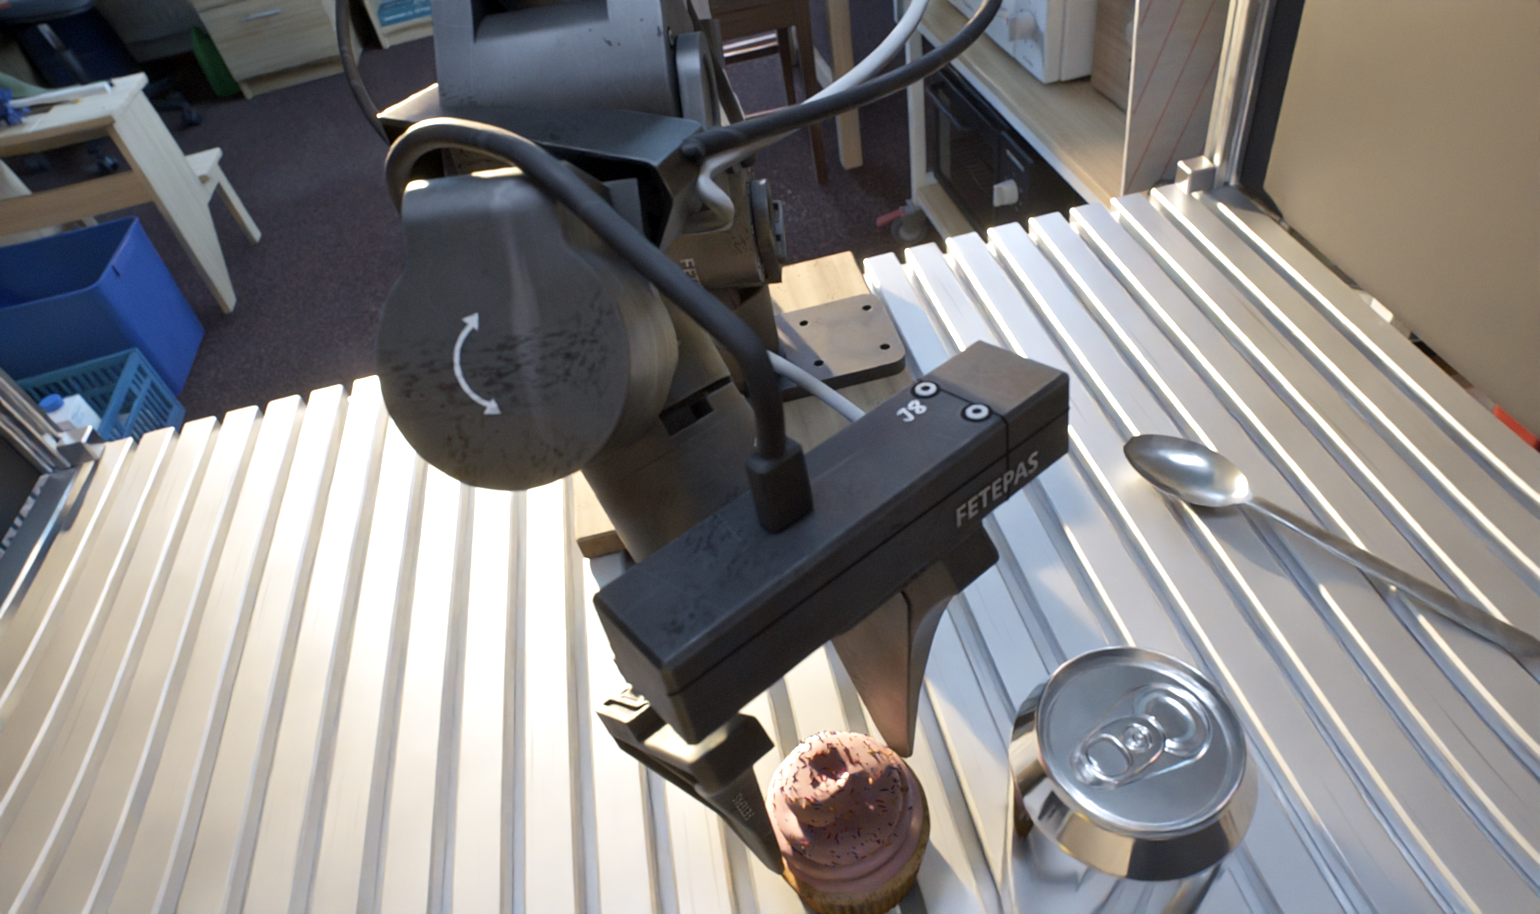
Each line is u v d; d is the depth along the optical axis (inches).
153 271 76.92
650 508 10.38
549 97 9.92
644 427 9.14
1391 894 12.34
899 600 11.52
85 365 69.73
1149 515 17.54
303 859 15.20
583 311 7.59
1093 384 20.63
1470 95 17.04
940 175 69.98
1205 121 39.89
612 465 10.43
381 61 129.10
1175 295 22.05
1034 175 53.48
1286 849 12.96
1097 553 17.10
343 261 89.19
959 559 10.44
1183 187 25.01
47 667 18.92
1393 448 18.26
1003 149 56.49
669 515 10.33
